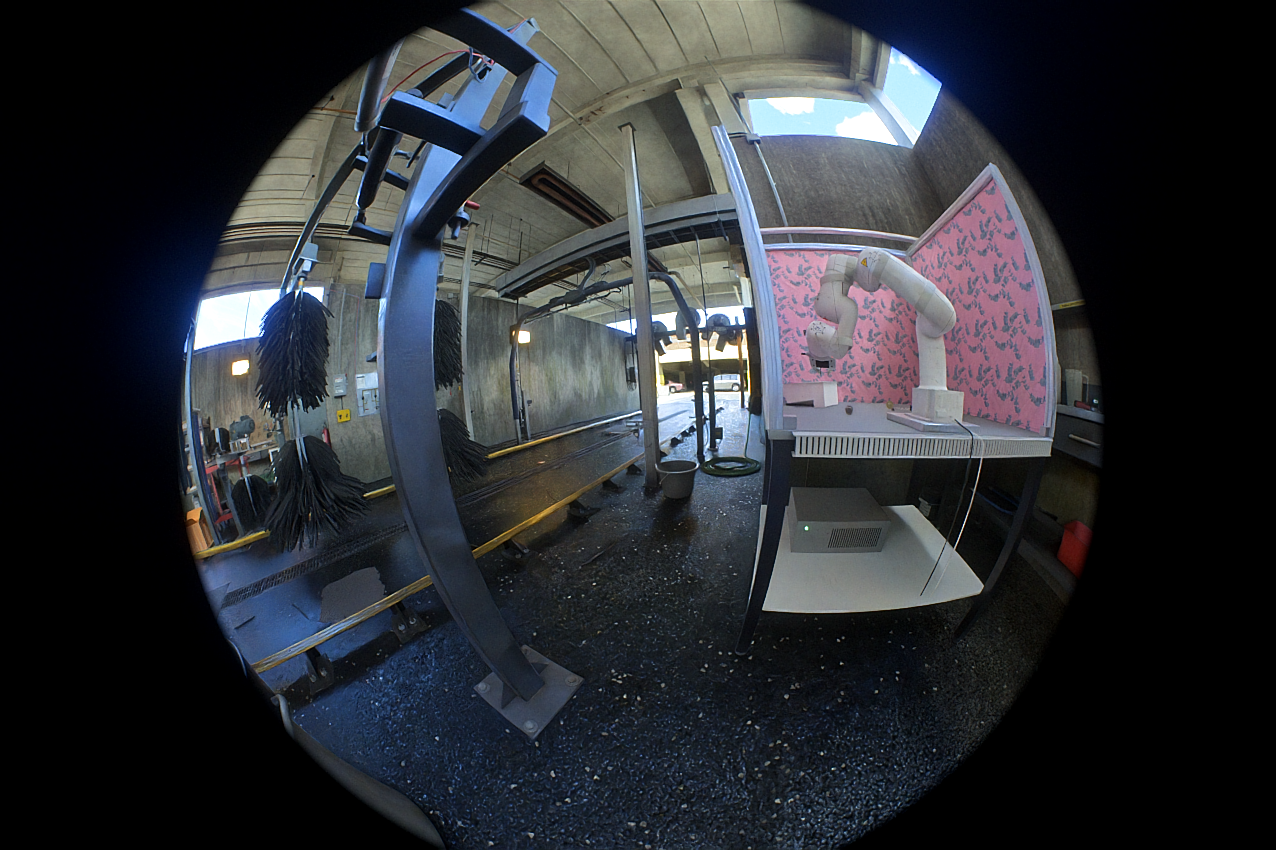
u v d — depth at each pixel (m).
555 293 9.310
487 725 0.320
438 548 0.349
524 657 0.478
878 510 0.715
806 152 0.865
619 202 4.093
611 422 6.856
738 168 0.358
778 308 1.095
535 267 3.793
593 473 2.782
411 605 0.721
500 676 0.421
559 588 1.045
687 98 1.103
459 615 0.356
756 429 4.577
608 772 0.243
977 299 0.286
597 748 0.318
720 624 0.780
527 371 5.483
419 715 0.250
